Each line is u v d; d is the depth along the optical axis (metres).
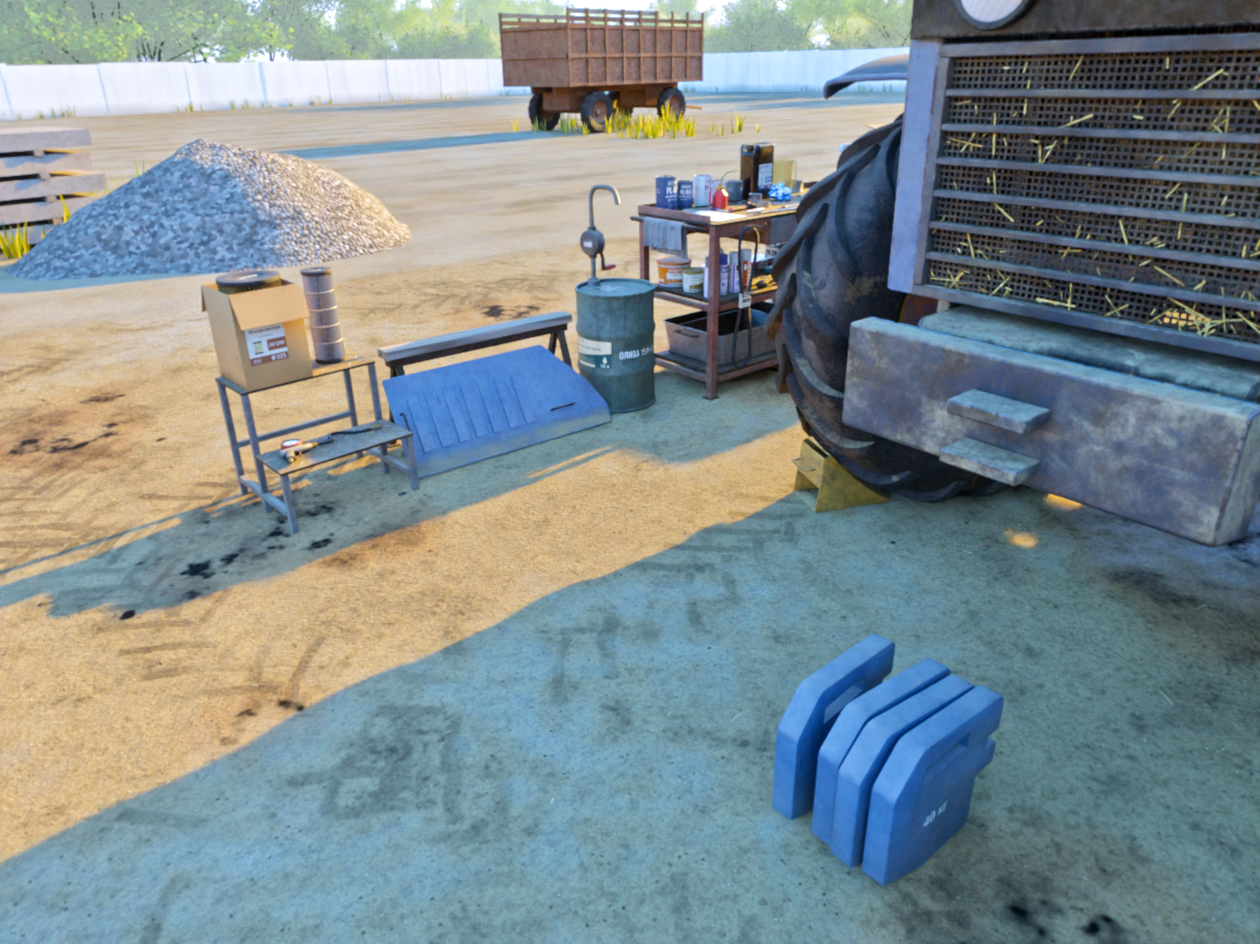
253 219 8.026
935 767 1.792
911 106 1.731
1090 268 1.556
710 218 4.197
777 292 3.254
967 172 1.681
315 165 9.017
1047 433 1.452
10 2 40.608
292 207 8.221
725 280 4.475
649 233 4.381
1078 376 1.389
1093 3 1.413
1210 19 1.300
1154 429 1.320
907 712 1.812
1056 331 1.647
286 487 3.238
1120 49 1.408
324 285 3.457
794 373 3.223
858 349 1.701
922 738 1.733
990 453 1.502
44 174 8.875
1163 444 1.316
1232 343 1.401
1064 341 1.588
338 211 8.511
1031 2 1.475
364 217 8.733
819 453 3.511
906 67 2.796
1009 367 1.472
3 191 8.669
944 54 1.632
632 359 4.305
